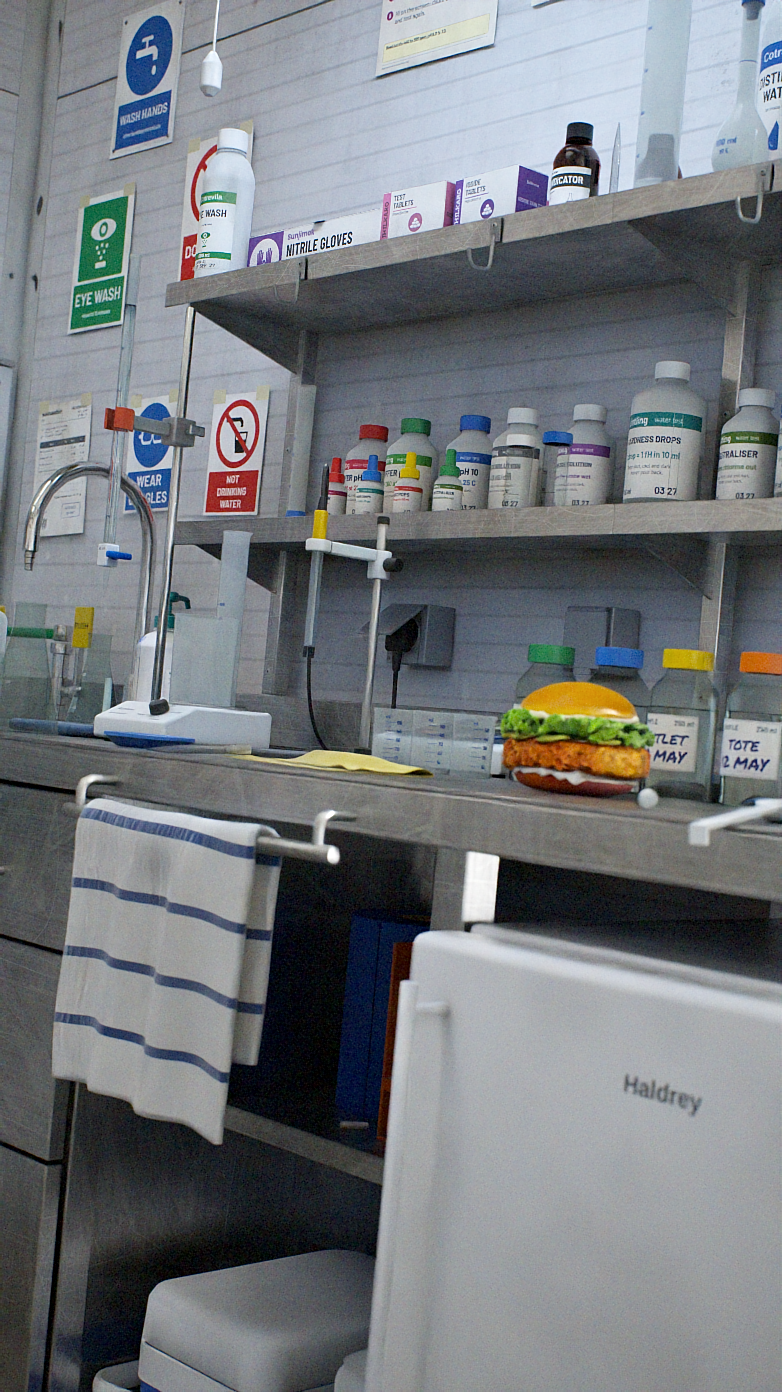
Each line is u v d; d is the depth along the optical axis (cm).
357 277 199.5
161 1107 144.9
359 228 200.7
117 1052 149.9
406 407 219.9
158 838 148.4
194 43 258.7
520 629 203.1
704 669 152.9
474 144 214.6
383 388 223.2
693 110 190.5
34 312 285.2
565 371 201.1
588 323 199.1
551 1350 115.4
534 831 124.7
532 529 175.1
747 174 154.5
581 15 203.4
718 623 177.9
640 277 188.8
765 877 110.5
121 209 268.3
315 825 135.6
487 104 213.5
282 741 229.7
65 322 278.4
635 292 194.5
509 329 208.0
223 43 253.5
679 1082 109.7
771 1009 105.7
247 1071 185.2
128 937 150.0
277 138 242.8
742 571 181.4
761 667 147.2
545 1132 117.2
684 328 189.2
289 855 137.7
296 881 188.5
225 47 253.1
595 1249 113.4
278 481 237.0
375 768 158.0
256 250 214.2
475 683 207.7
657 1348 109.4
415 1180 125.6
